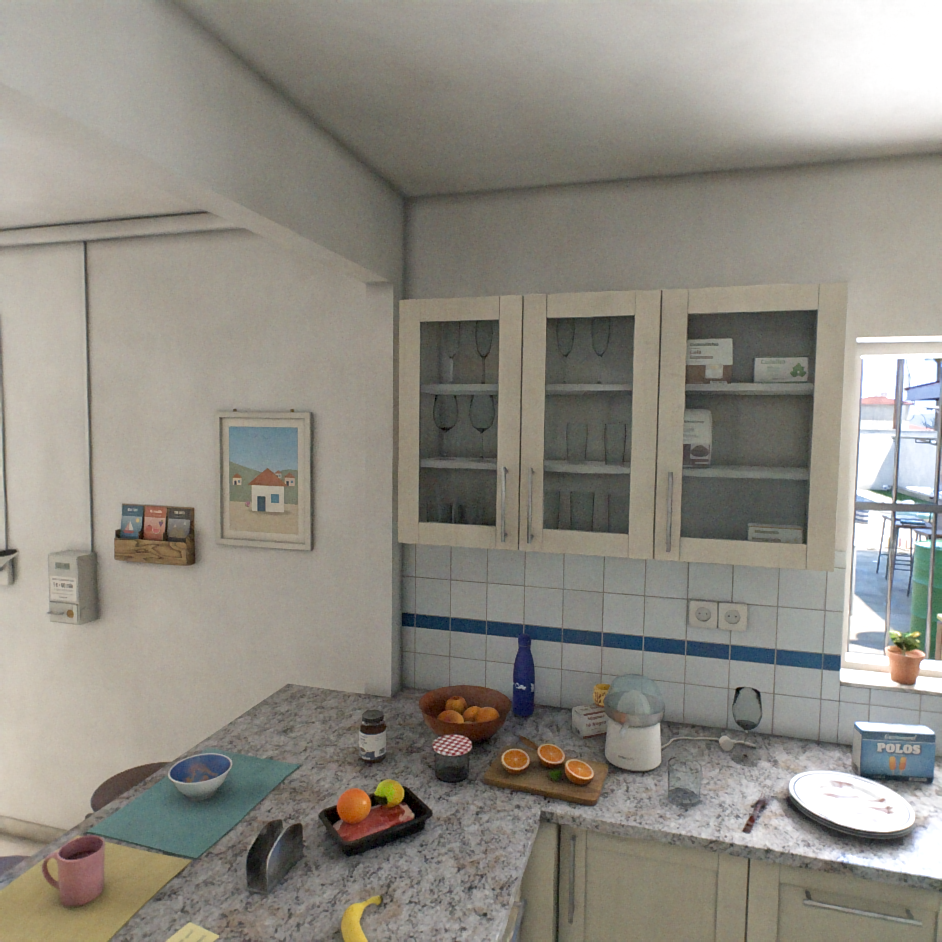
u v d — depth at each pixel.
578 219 2.165
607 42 1.355
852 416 1.980
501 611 2.308
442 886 1.388
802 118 1.677
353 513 2.450
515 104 1.624
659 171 2.040
